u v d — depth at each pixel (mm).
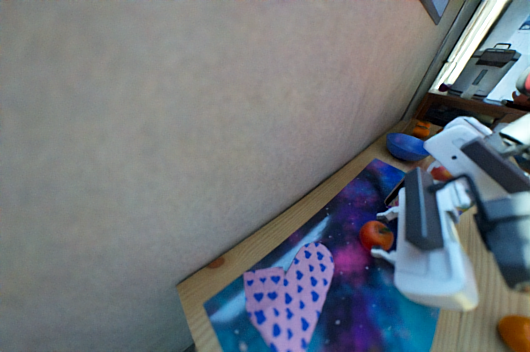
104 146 94
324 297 226
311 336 190
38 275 102
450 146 254
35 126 68
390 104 520
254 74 139
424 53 482
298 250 290
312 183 402
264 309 215
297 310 213
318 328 197
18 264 89
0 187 68
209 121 138
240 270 264
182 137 129
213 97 128
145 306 224
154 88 97
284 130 214
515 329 151
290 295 229
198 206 187
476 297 130
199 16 89
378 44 248
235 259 279
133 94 91
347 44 196
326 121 276
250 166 210
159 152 123
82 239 113
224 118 146
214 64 113
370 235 258
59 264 109
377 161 517
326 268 260
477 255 260
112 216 122
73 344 163
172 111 113
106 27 67
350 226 326
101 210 113
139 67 85
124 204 124
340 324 199
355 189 413
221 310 215
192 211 184
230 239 284
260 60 135
